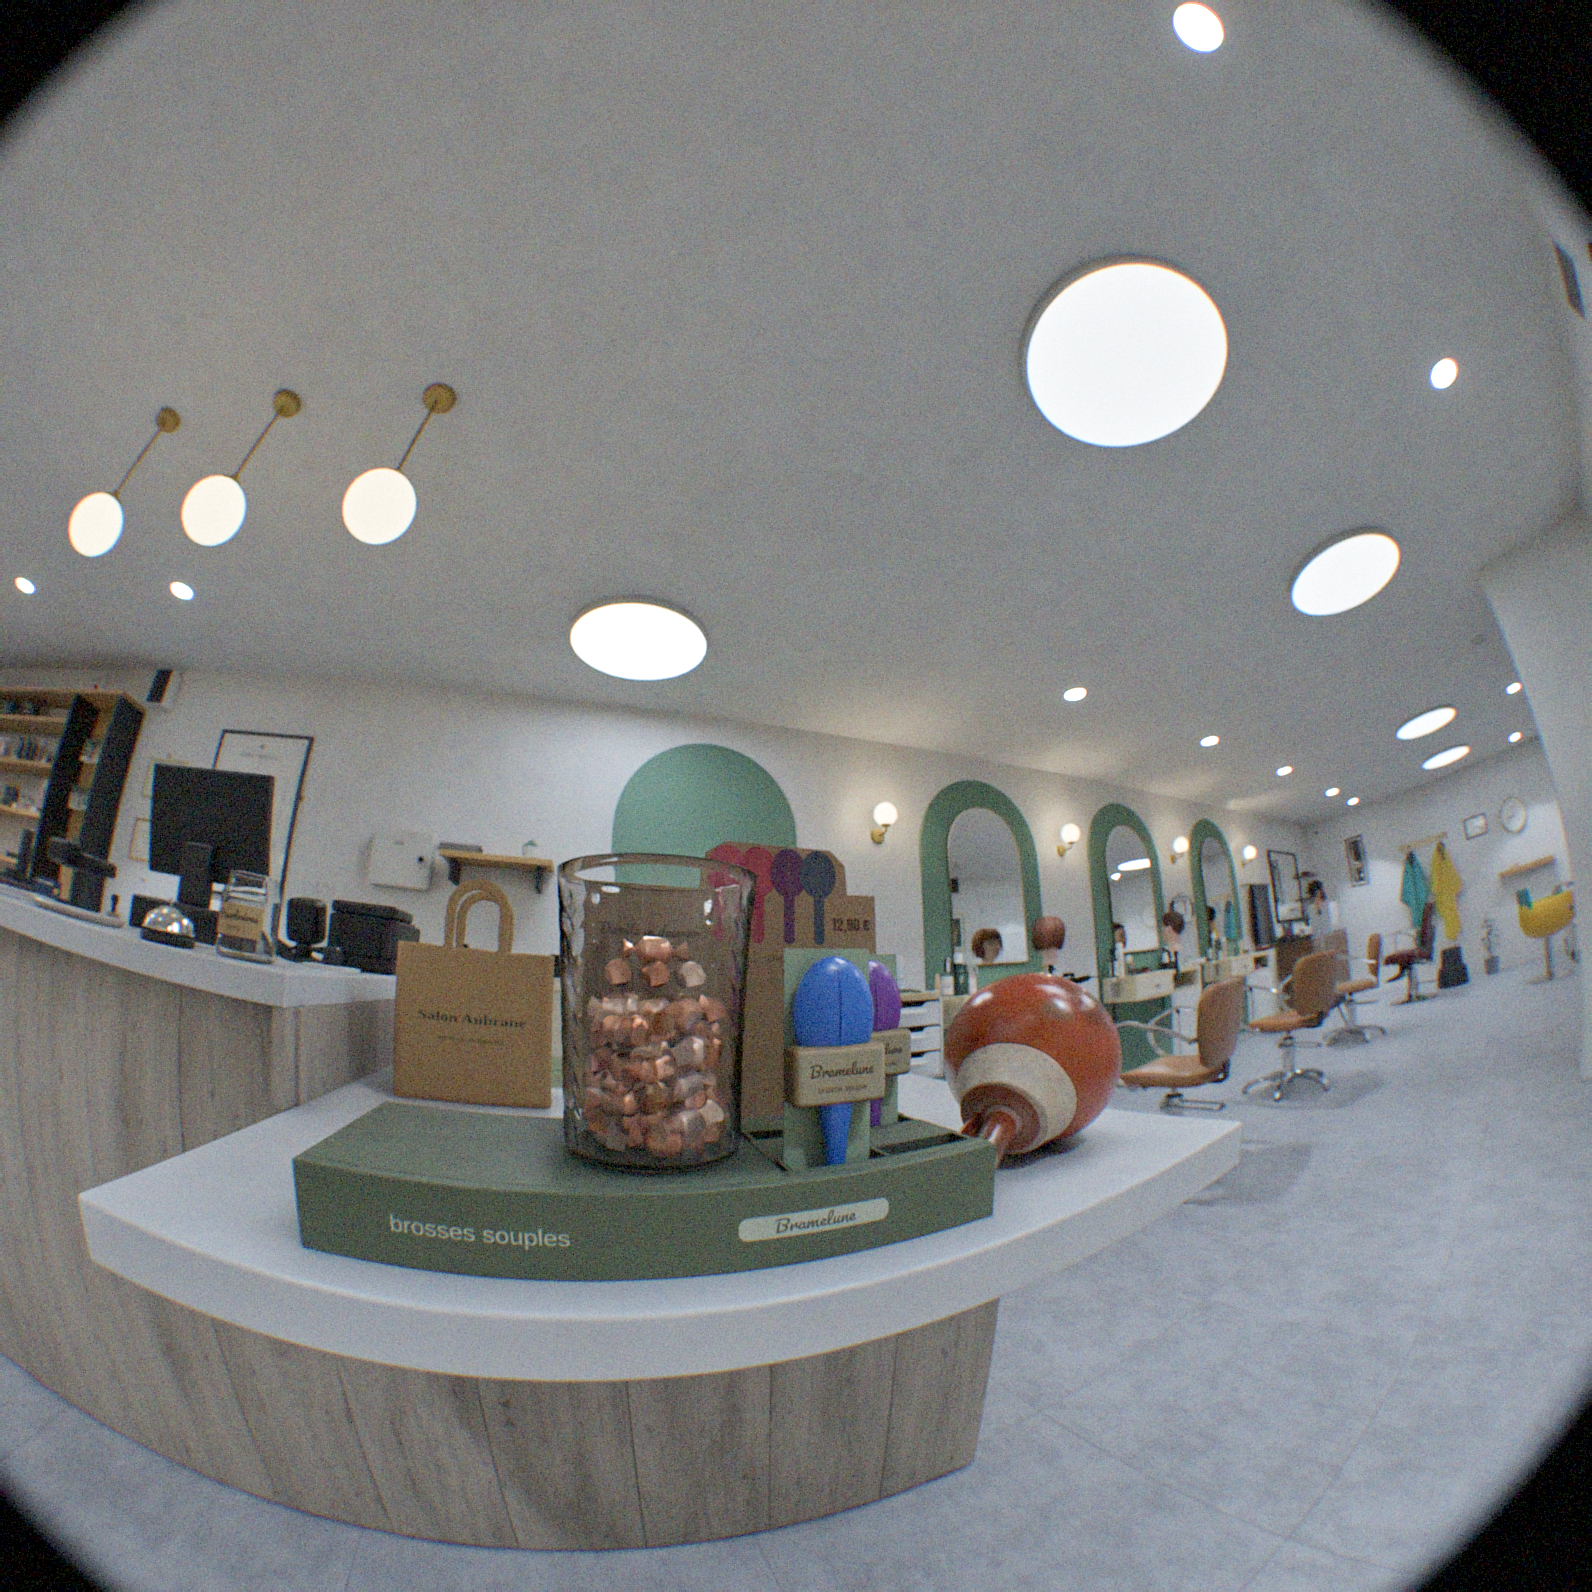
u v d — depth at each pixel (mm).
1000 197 648
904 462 1424
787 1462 458
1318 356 701
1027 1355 807
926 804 3323
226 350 734
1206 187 450
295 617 1911
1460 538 948
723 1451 448
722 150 607
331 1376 336
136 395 690
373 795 2376
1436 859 3366
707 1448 445
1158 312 782
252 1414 252
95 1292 208
